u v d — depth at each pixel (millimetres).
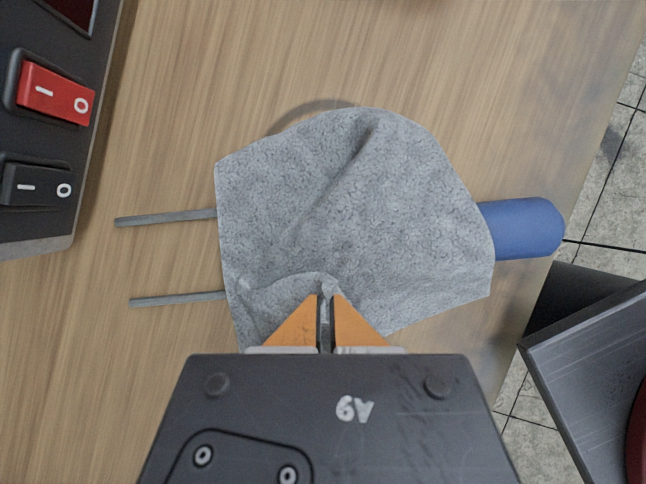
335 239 142
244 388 75
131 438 203
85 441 203
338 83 175
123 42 173
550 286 302
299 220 149
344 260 149
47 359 197
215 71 175
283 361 81
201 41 173
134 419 201
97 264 189
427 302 179
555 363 161
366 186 136
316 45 173
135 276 189
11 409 201
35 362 197
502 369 194
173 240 187
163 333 194
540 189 181
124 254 188
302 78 175
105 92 177
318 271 155
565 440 173
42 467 206
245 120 178
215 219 185
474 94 175
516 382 1149
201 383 77
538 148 178
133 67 175
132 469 205
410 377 77
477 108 176
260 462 63
